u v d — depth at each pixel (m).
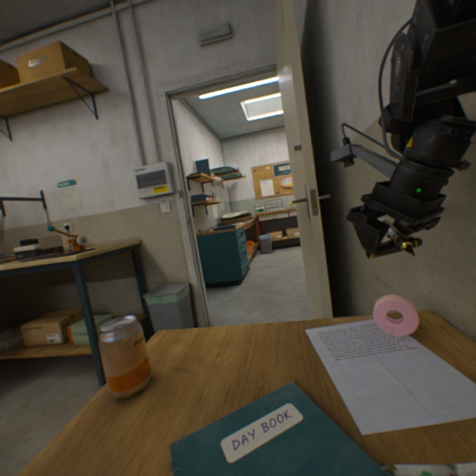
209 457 0.248
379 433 0.261
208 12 1.881
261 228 6.062
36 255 1.777
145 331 2.300
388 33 0.520
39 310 2.471
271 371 0.387
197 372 0.413
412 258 0.549
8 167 2.333
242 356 0.440
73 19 2.058
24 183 2.325
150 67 2.002
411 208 0.278
